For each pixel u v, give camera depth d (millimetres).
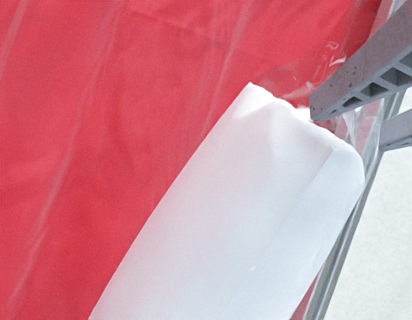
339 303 1866
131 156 984
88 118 959
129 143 982
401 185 1903
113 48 955
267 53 1114
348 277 1861
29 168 905
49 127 905
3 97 875
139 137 983
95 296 996
